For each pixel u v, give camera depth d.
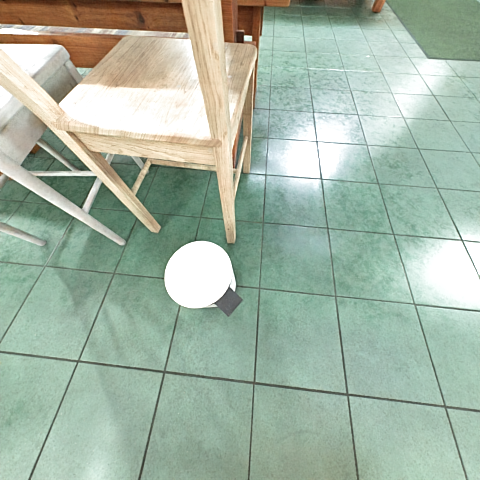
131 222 0.750
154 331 0.576
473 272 0.663
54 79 0.443
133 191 0.563
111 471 0.443
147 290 0.631
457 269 0.668
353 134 1.000
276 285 0.640
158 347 0.557
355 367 0.536
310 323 0.588
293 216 0.766
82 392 0.509
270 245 0.707
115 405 0.497
